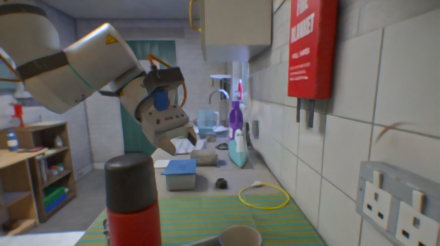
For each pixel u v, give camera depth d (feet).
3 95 6.879
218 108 11.779
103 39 1.501
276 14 2.932
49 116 8.836
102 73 1.549
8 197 6.427
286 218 2.088
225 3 3.027
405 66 1.006
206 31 3.078
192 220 2.074
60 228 6.904
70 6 9.090
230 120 4.976
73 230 6.798
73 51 1.470
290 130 2.463
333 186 1.622
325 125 1.724
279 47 2.851
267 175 3.128
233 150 3.748
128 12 9.877
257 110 4.150
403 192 0.892
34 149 6.402
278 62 2.886
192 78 11.424
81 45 1.485
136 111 1.693
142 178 1.040
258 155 4.064
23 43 1.369
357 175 1.353
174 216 2.143
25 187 6.797
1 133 6.614
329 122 1.657
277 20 2.896
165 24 10.889
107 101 11.389
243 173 3.212
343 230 1.510
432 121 0.889
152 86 1.383
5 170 6.669
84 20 10.651
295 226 1.966
